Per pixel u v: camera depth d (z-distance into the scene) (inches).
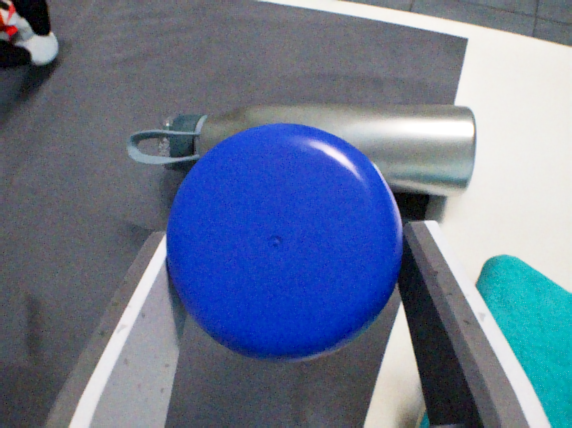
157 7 16.71
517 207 12.24
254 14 15.72
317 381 11.87
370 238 3.07
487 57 13.69
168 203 14.18
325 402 11.67
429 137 10.05
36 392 13.17
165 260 3.48
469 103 13.37
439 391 2.79
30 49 14.99
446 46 14.01
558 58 13.26
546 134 12.66
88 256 14.17
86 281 13.93
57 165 15.43
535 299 9.11
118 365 2.48
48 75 16.75
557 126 12.67
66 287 14.00
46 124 16.02
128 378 2.61
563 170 12.28
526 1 45.71
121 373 2.52
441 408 2.74
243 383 12.19
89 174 15.06
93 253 14.17
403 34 14.41
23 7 13.90
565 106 12.79
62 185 15.14
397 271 3.19
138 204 14.37
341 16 15.04
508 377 2.19
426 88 13.72
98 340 2.61
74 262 14.20
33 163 15.66
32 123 16.08
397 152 10.27
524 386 2.13
